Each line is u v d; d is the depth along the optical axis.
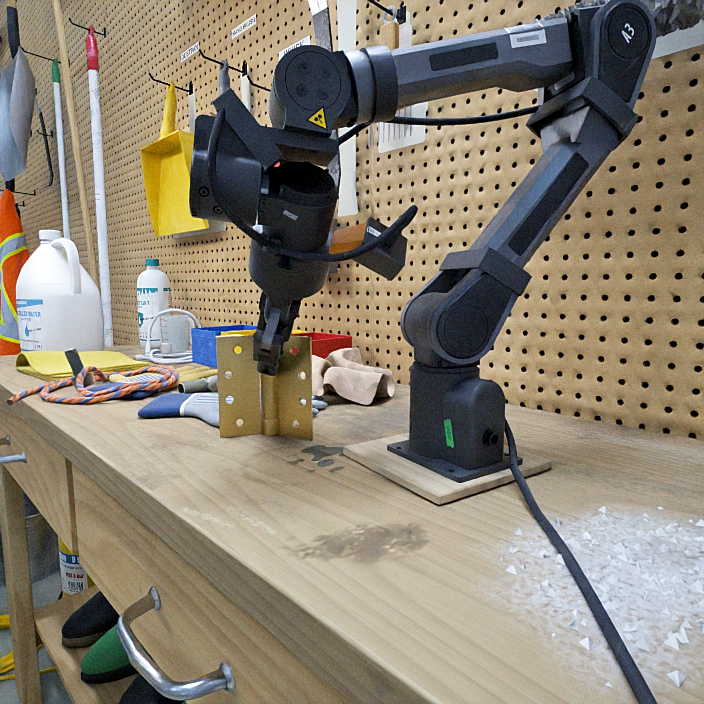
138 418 0.642
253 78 1.096
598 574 0.297
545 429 0.588
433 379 0.442
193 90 1.286
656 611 0.263
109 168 1.753
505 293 0.428
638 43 0.427
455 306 0.419
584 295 0.659
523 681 0.217
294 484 0.430
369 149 0.871
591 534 0.343
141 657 0.379
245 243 1.178
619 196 0.593
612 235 0.603
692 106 0.539
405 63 0.403
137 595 0.495
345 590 0.282
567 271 0.645
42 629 1.188
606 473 0.452
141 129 1.535
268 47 1.048
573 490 0.416
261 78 1.075
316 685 0.288
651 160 0.566
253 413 0.568
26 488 0.850
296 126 0.380
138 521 0.474
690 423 0.562
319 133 0.389
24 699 1.208
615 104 0.427
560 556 0.309
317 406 0.674
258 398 0.568
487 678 0.219
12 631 1.231
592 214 0.617
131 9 1.511
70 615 1.238
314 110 0.381
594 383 0.633
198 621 0.397
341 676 0.251
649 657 0.231
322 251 0.444
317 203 0.398
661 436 0.560
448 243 0.772
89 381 0.804
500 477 0.422
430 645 0.239
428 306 0.442
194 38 1.260
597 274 0.619
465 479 0.410
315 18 0.849
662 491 0.413
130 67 1.552
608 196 0.602
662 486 0.423
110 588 0.557
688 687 0.214
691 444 0.532
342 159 0.920
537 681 0.217
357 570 0.302
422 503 0.392
